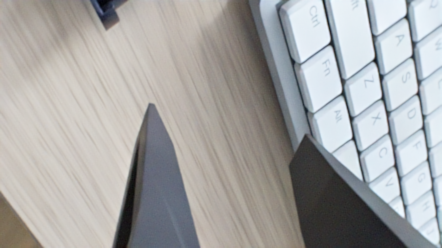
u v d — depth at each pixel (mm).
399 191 299
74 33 220
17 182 236
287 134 284
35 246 370
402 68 259
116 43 229
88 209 255
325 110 253
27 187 238
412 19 249
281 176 294
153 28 233
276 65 243
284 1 230
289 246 317
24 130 228
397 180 291
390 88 260
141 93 242
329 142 261
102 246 266
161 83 244
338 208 134
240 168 281
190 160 267
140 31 231
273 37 236
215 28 244
